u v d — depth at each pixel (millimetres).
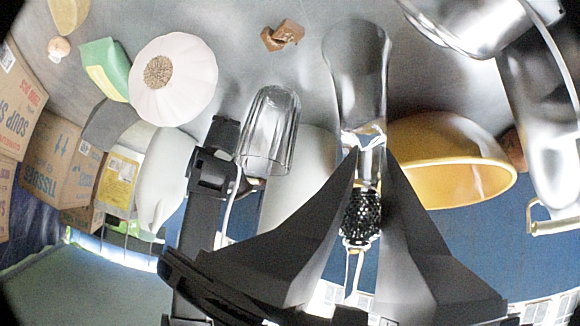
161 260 64
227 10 109
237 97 235
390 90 172
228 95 232
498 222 186
